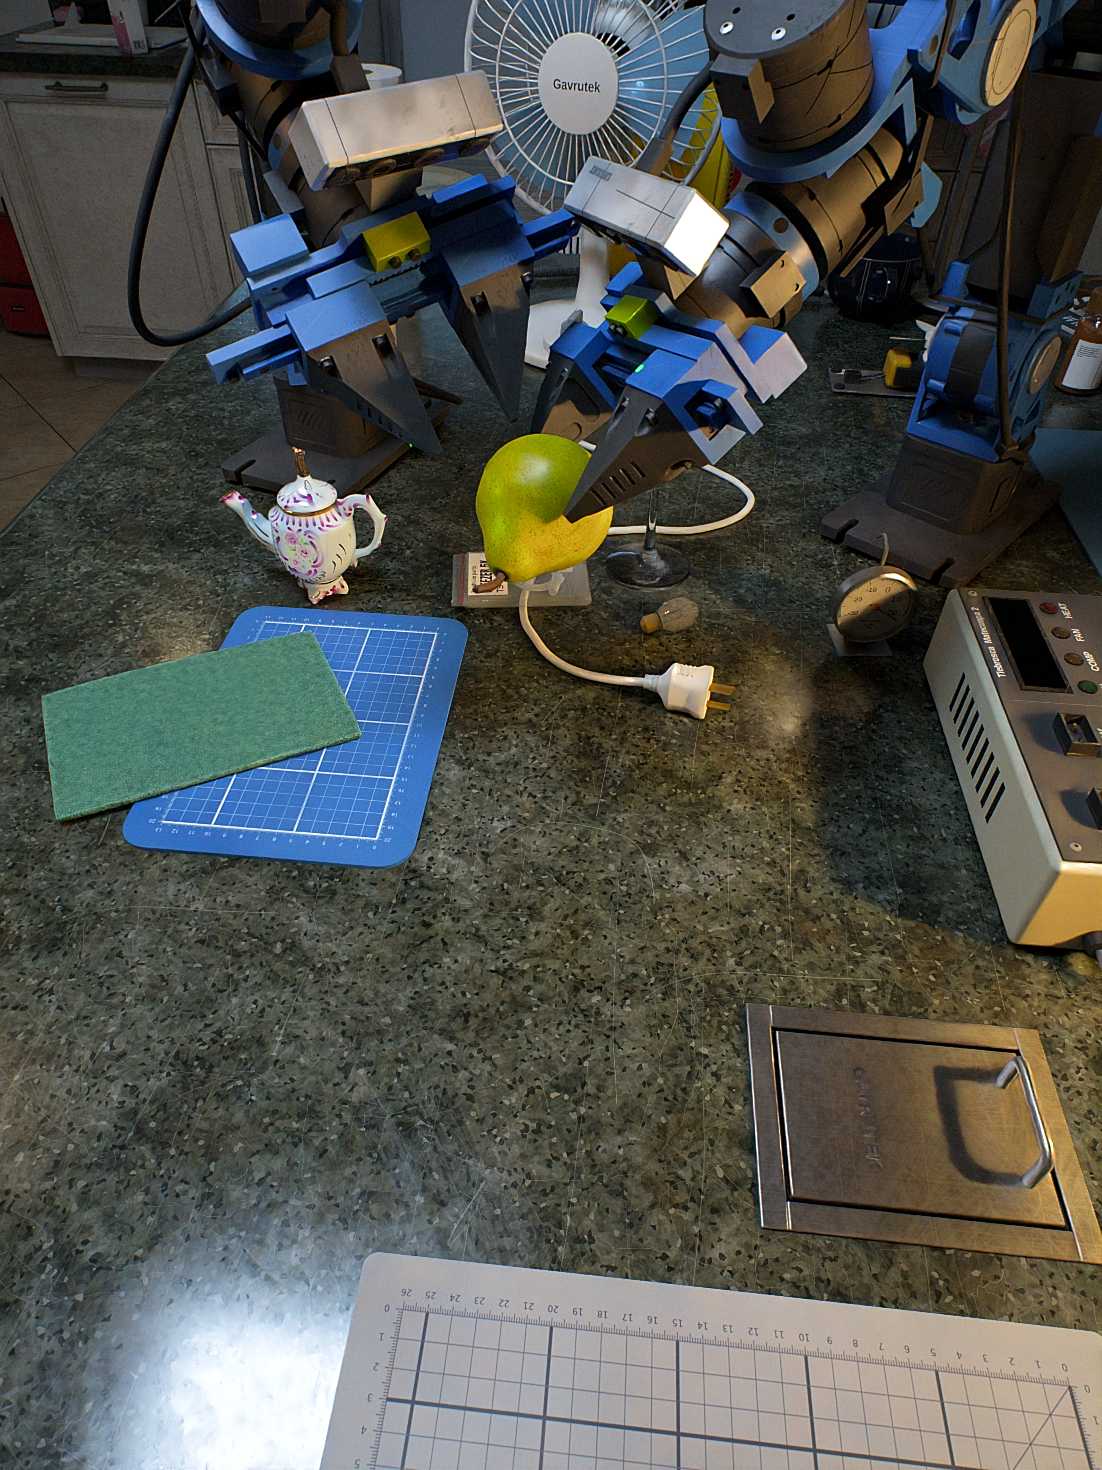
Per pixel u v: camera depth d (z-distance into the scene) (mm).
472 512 838
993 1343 376
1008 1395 364
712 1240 404
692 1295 387
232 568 769
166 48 2584
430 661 681
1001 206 648
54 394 3100
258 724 624
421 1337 375
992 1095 451
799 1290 391
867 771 609
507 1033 473
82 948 506
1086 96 590
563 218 479
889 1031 474
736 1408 359
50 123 2620
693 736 631
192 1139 433
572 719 642
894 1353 373
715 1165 427
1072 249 639
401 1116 442
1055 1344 376
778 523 830
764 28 362
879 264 1111
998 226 658
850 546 793
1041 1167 407
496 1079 455
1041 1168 407
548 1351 372
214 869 546
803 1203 414
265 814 573
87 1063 459
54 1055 462
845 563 785
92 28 2771
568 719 642
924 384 743
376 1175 422
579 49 869
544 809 582
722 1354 372
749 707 653
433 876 544
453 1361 369
